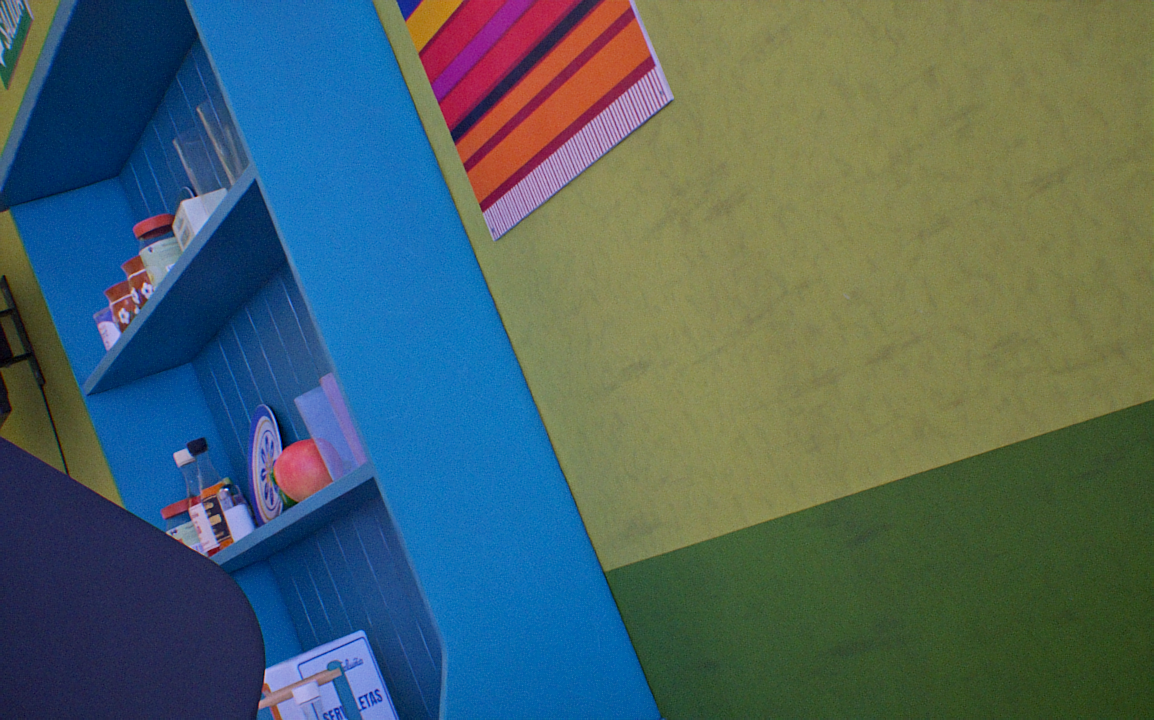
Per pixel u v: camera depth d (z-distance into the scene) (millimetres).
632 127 1735
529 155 1924
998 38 1296
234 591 96
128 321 2857
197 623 94
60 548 89
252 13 2072
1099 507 1356
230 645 95
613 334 1899
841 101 1466
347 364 2023
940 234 1414
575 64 1787
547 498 2079
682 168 1692
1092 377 1322
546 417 2092
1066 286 1315
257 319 2780
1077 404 1344
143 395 3104
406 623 2640
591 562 2082
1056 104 1269
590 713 2042
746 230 1635
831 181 1509
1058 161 1284
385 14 2121
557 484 2088
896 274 1475
